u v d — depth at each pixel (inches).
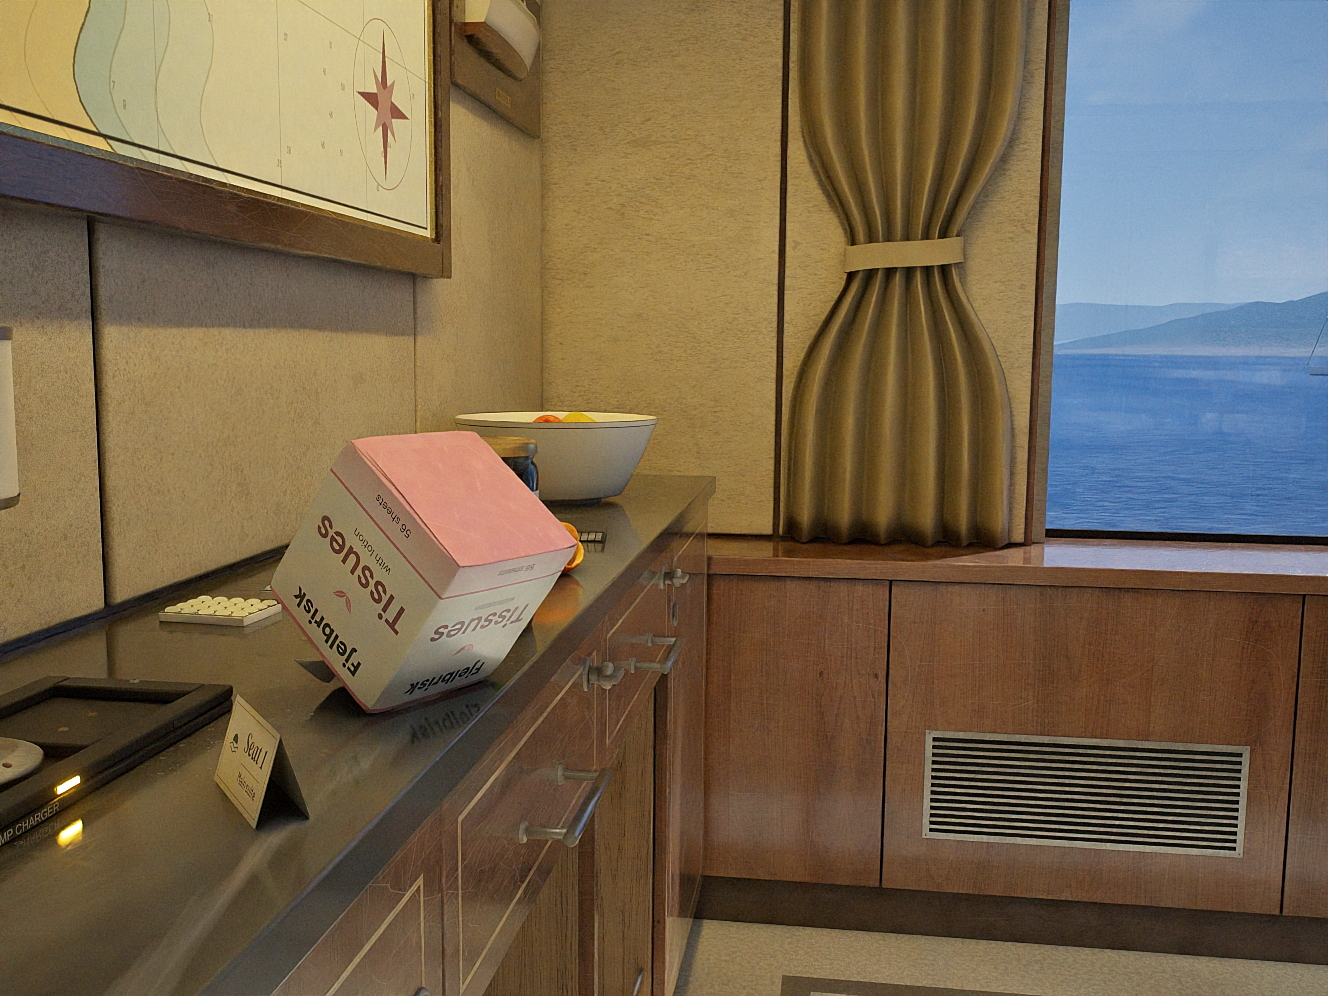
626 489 78.46
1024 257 92.11
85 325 38.81
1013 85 88.61
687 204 95.16
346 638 30.03
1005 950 89.97
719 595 90.06
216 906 19.89
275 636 38.26
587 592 45.53
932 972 86.70
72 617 38.56
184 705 28.67
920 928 92.07
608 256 96.49
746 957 88.60
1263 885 86.98
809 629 89.42
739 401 96.37
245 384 49.34
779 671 90.09
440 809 29.30
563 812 42.46
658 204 95.48
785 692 90.21
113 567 40.75
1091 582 85.74
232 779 24.72
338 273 58.12
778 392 96.18
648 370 97.10
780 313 95.44
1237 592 84.92
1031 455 94.18
